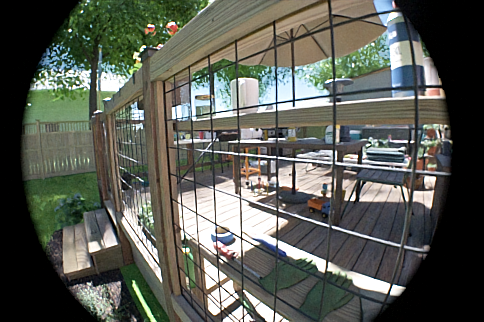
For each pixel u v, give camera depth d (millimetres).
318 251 1312
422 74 234
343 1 251
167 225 731
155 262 999
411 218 1612
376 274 1018
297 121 363
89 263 1540
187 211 2111
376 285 499
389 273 987
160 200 740
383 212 1825
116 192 1661
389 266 1049
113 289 1410
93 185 4569
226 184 3154
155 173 722
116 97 1174
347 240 1412
